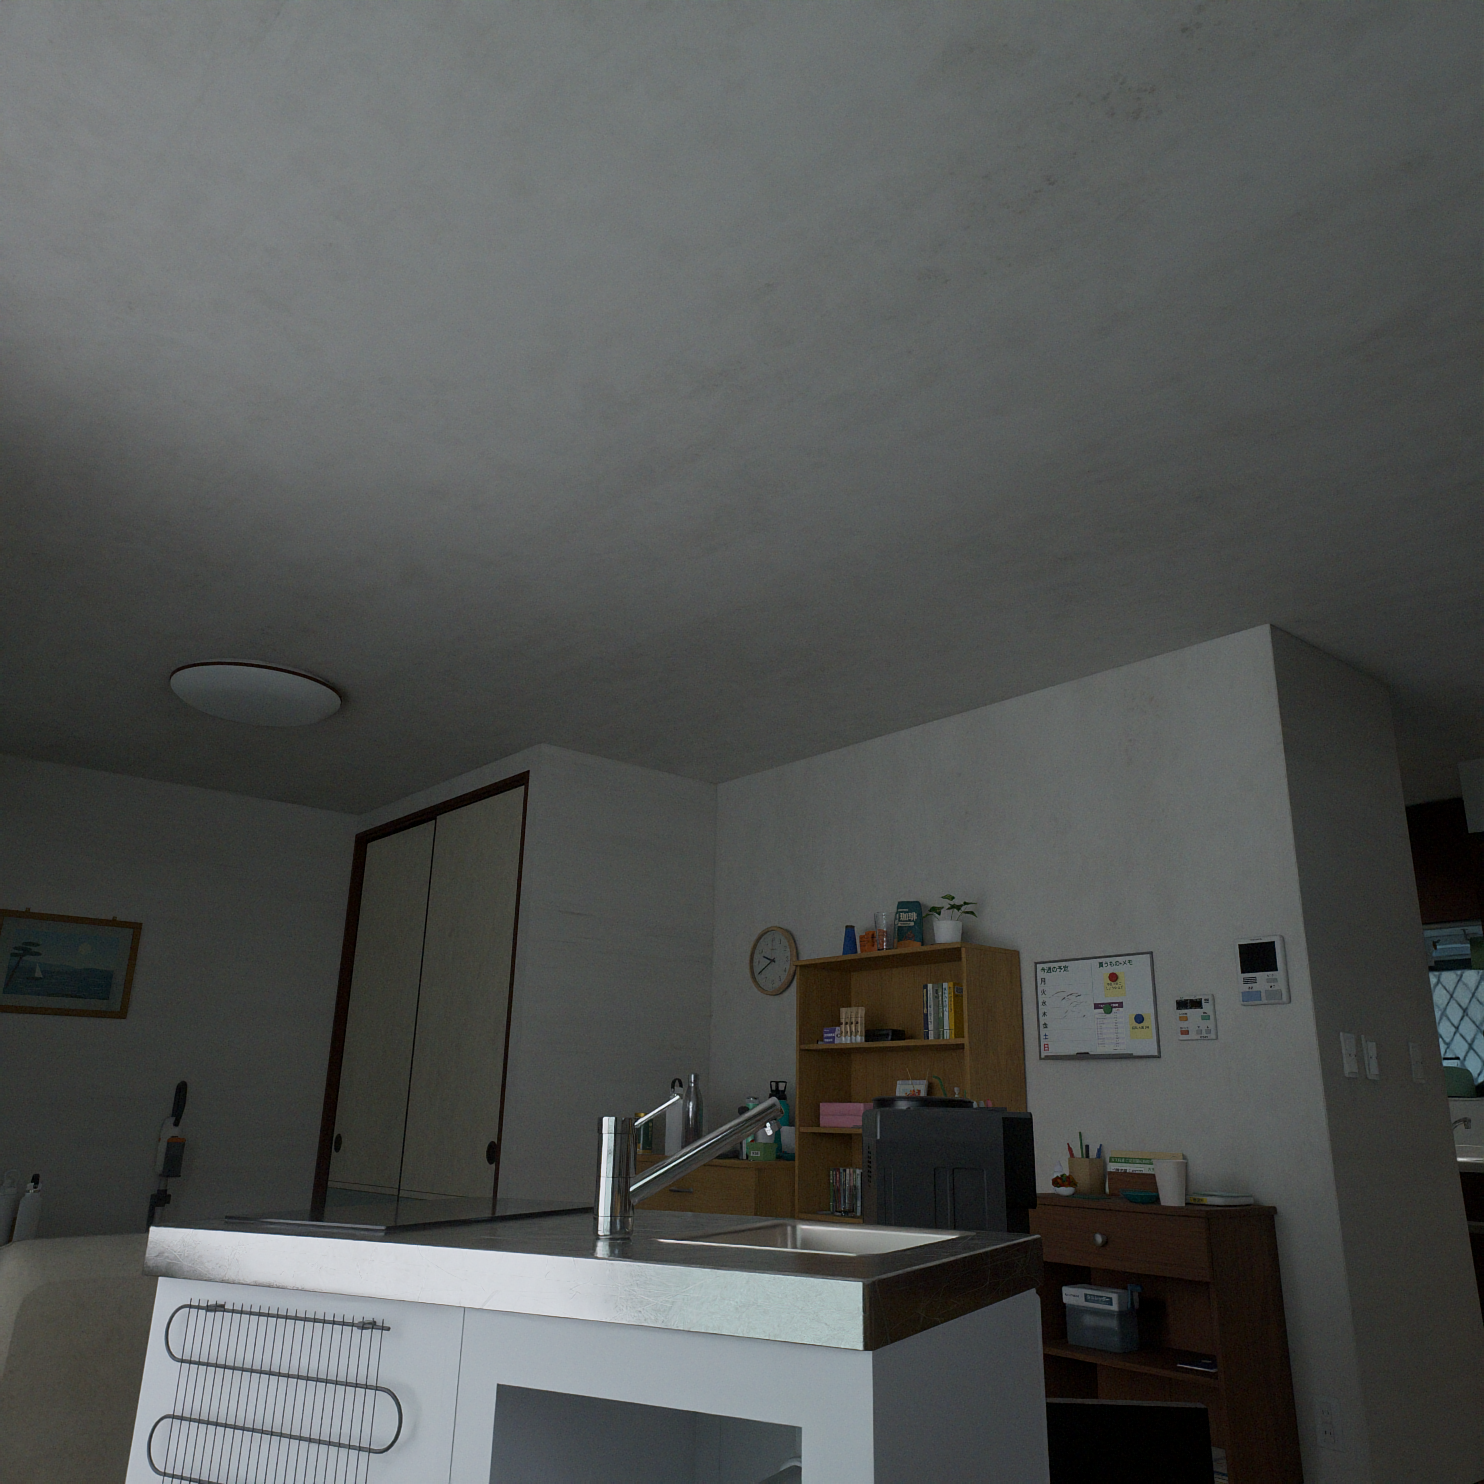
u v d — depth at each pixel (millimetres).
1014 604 3592
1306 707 3740
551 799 4997
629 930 5115
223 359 2499
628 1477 1596
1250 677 3703
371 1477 1362
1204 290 2236
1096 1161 3704
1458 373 2472
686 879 5370
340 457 2860
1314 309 2284
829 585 3487
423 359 2481
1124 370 2473
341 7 1705
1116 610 3621
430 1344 1372
